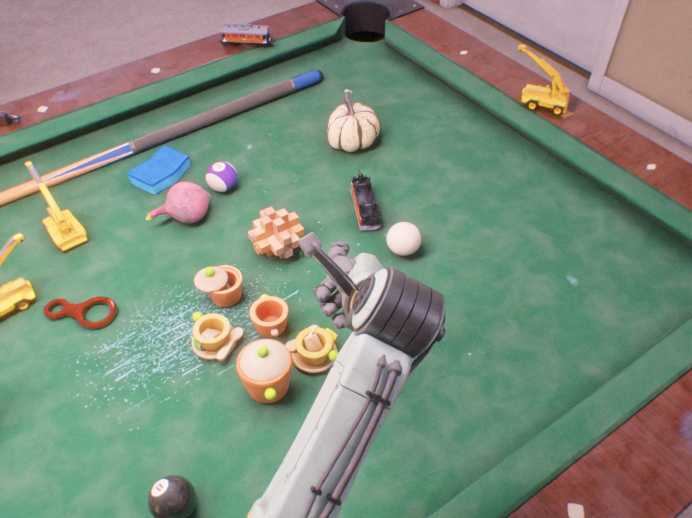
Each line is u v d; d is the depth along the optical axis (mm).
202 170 1224
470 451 830
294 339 954
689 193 1096
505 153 1245
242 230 1112
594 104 2657
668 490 748
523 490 751
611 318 971
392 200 1158
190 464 824
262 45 1455
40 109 1296
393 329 560
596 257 1056
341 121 1216
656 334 950
